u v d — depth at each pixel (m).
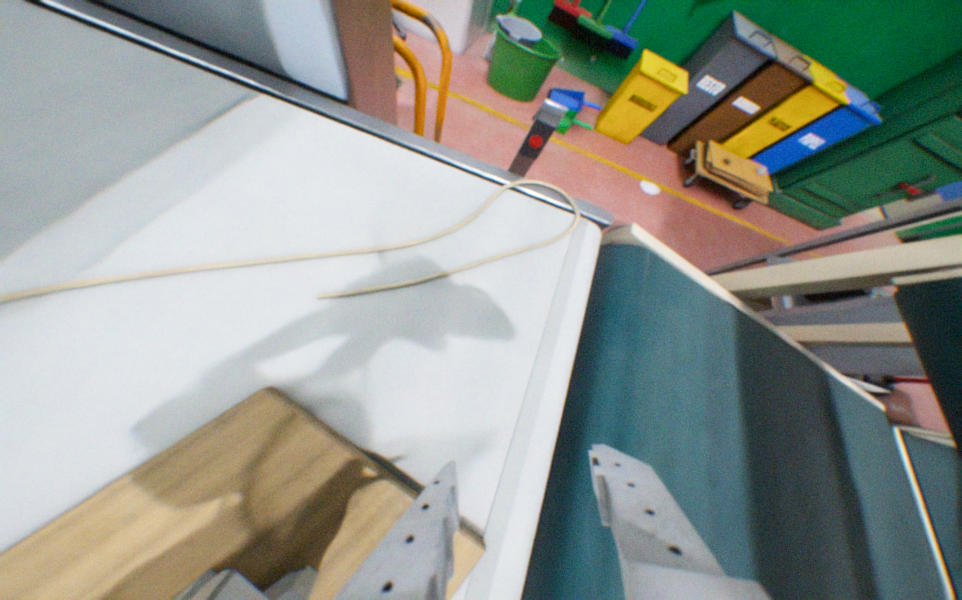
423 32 1.423
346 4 0.196
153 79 0.202
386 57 0.269
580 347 0.267
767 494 0.316
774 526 0.306
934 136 1.290
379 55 0.258
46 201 0.156
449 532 0.061
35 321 0.136
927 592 0.593
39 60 0.184
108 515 0.114
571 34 1.489
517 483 0.172
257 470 0.132
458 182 0.253
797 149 1.587
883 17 1.254
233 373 0.151
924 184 1.510
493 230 0.244
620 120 1.520
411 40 1.416
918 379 1.333
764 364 0.414
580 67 1.728
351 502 0.138
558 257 0.254
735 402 0.331
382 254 0.204
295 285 0.178
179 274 0.161
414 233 0.219
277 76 0.246
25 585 0.102
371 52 0.245
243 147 0.203
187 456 0.127
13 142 0.162
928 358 0.240
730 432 0.306
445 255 0.219
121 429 0.131
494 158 1.265
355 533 0.134
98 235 0.157
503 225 0.249
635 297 0.276
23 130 0.165
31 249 0.146
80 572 0.107
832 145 1.596
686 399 0.275
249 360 0.156
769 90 1.351
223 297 0.163
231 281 0.168
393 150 0.244
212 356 0.151
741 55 1.250
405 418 0.168
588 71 1.739
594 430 0.217
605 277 0.297
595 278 0.306
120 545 0.112
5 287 0.137
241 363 0.154
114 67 0.197
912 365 0.875
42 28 0.192
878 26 1.283
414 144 0.257
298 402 0.155
